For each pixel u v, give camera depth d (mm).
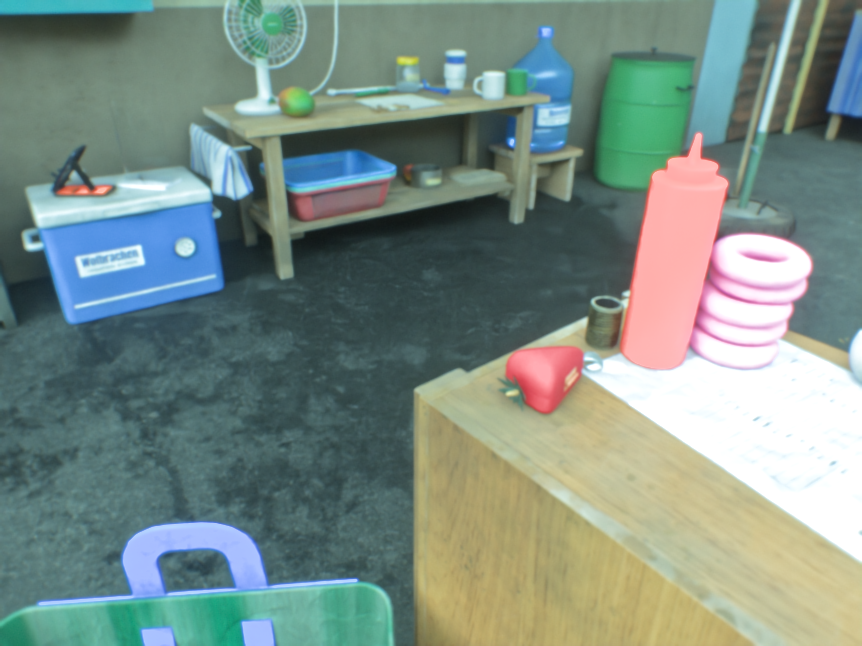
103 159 2075
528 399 484
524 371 482
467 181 2552
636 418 480
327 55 2344
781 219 2437
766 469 432
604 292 2080
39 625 565
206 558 1122
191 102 2152
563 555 420
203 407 1506
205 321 1871
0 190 1952
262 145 1943
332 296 2026
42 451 1362
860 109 3833
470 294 2053
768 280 490
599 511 397
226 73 2176
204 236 1938
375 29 2406
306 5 2230
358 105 2201
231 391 1565
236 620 587
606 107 2973
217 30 2105
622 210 2801
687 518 393
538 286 2112
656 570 359
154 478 1295
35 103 1911
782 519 393
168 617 577
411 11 2456
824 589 349
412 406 1522
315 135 2446
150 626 580
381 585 1079
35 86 1894
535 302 2010
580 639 434
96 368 1645
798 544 376
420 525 567
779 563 364
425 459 524
